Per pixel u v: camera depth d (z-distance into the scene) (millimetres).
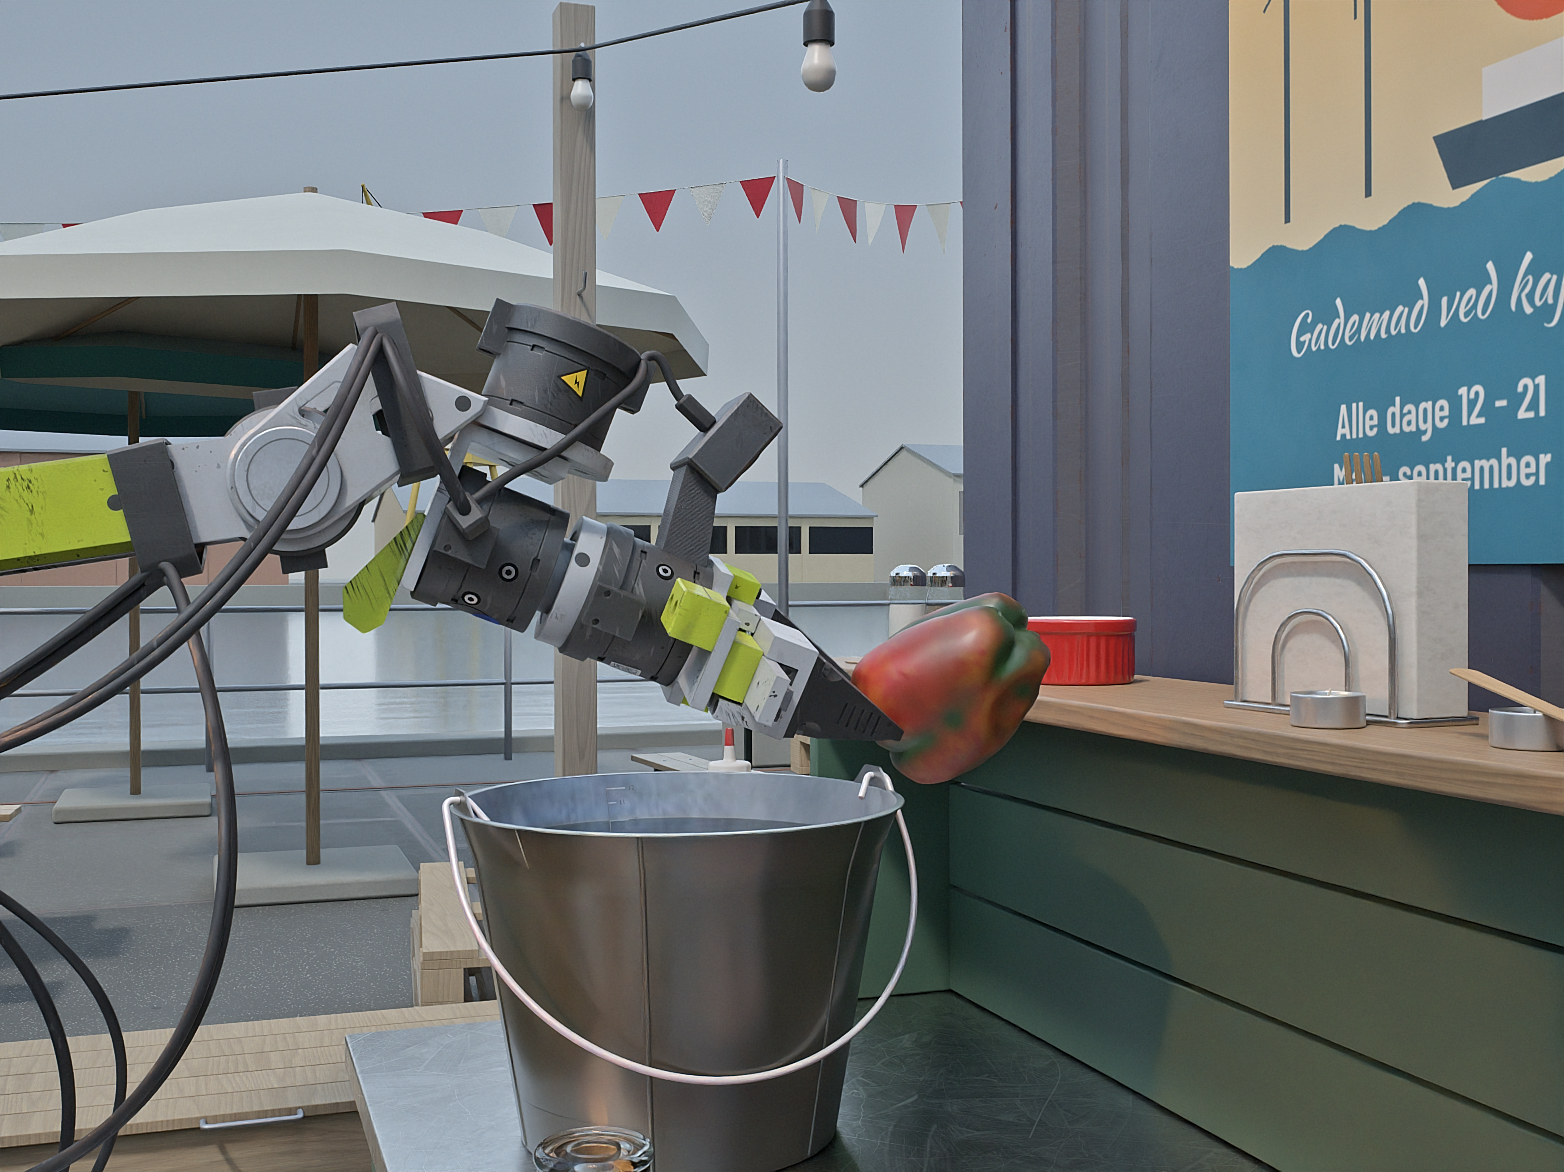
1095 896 1296
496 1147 1131
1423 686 841
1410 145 1013
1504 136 939
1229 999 1145
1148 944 1223
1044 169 1461
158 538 639
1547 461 911
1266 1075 1087
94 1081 2587
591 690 3101
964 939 1520
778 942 1052
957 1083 1271
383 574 681
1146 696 1057
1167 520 1278
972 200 1589
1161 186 1283
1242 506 966
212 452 651
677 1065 1045
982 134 1568
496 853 1072
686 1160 1057
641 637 700
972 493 1593
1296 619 923
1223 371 1207
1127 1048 1252
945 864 1551
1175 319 1266
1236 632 961
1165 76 1277
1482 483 957
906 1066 1315
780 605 11386
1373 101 1045
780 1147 1082
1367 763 762
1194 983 1167
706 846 1017
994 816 1461
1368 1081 991
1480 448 959
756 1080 1055
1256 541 954
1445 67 984
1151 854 1219
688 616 660
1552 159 906
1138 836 1239
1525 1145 873
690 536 720
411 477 677
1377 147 1041
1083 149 1431
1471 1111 910
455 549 669
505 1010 1112
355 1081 1310
